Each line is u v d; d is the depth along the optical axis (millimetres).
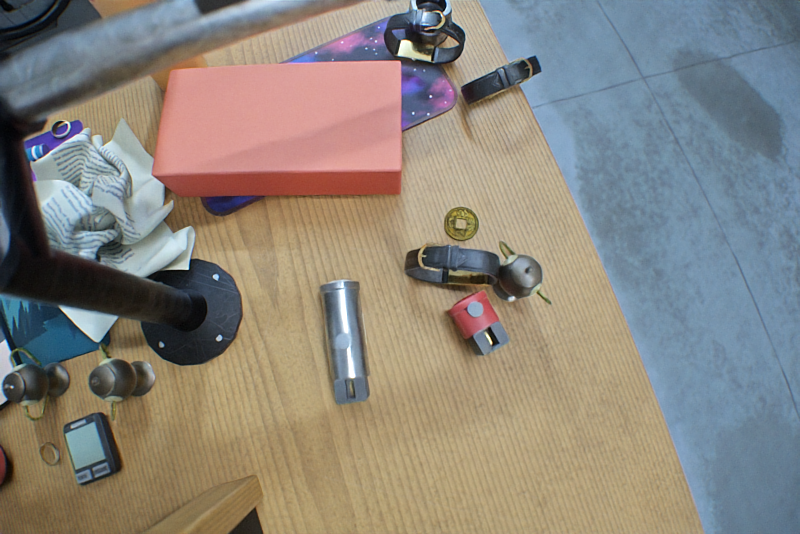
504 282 322
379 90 345
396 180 347
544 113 1380
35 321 351
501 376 344
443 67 411
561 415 336
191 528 211
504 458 329
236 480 317
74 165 356
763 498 1096
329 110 341
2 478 303
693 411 1160
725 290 1243
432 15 362
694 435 1145
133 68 174
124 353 348
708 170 1336
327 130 337
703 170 1336
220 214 374
